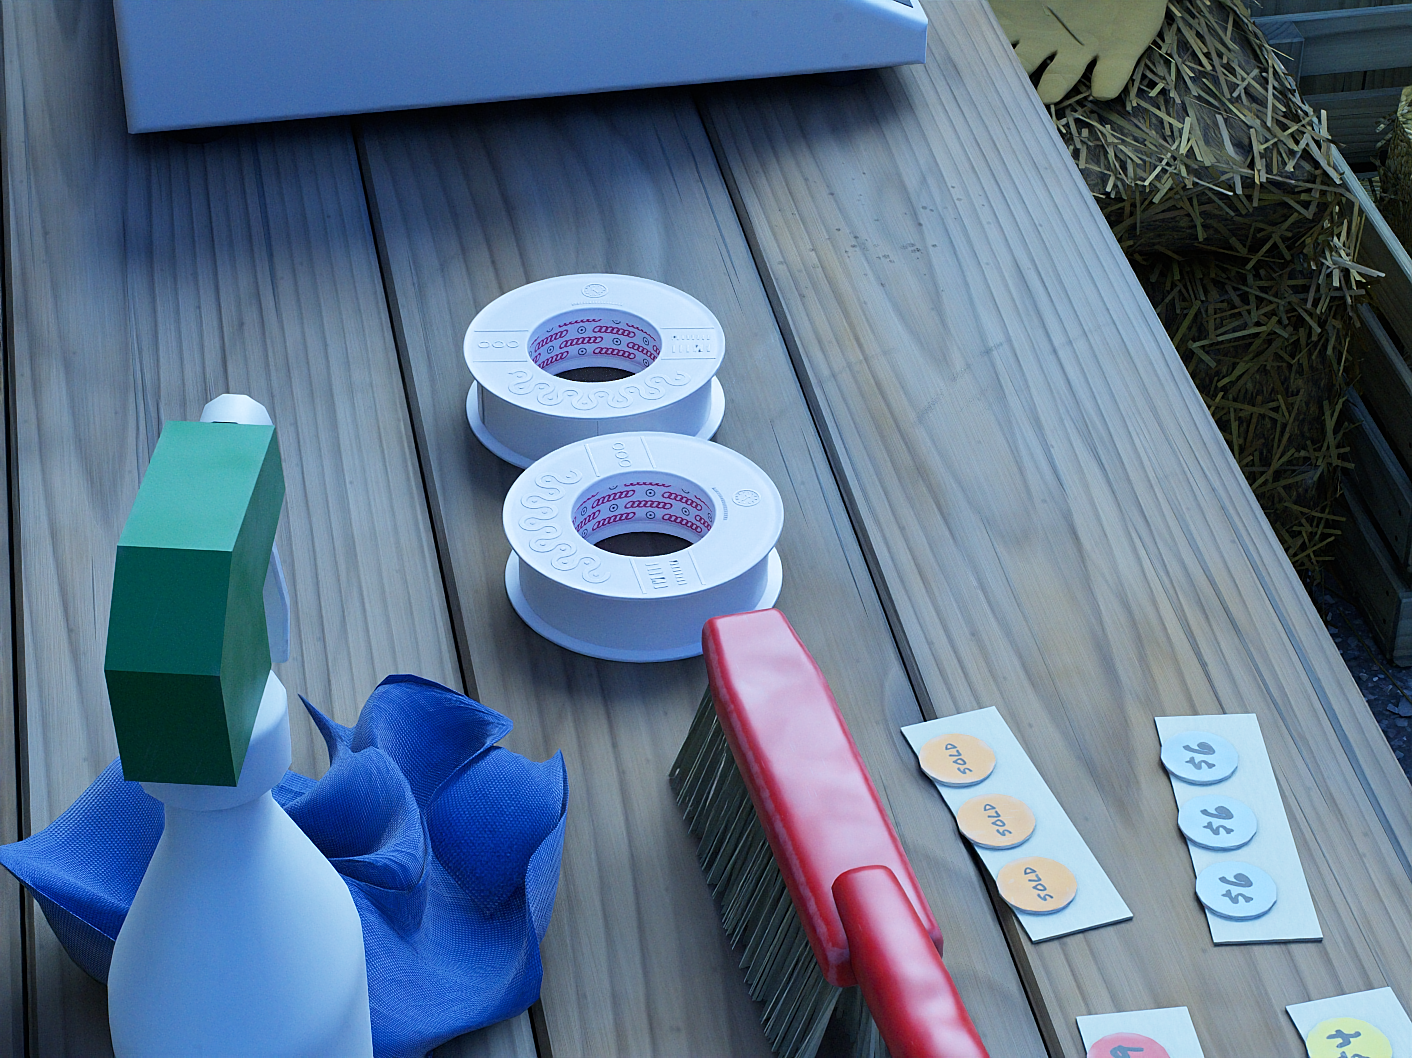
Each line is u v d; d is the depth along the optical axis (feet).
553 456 3.884
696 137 4.662
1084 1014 3.282
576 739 3.616
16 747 3.651
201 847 2.585
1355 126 8.996
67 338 4.247
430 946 3.298
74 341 4.242
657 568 3.711
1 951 3.349
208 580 2.424
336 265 4.390
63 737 3.616
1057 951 3.354
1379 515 8.110
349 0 4.504
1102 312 4.304
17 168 4.588
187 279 4.361
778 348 4.234
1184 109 7.528
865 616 3.791
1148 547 3.898
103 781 3.386
